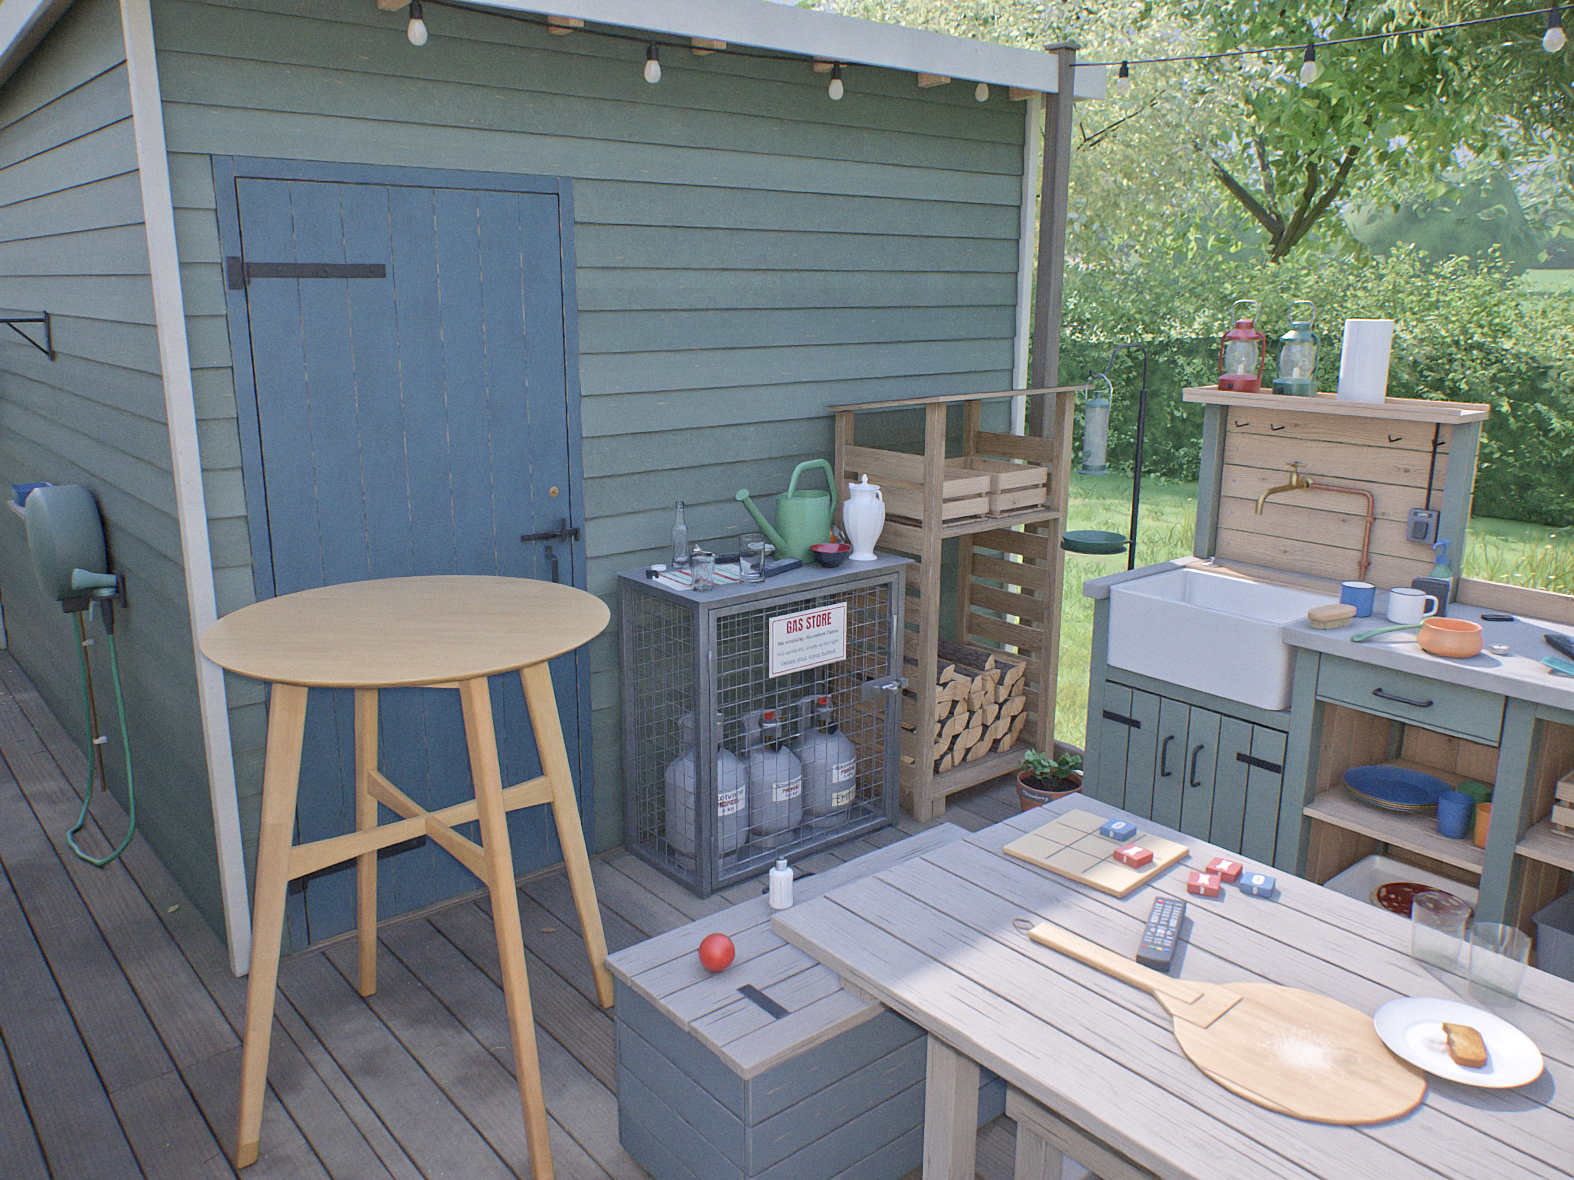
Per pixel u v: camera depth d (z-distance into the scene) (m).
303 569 3.103
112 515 3.620
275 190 2.895
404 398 3.188
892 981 1.821
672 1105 2.319
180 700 3.310
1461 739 3.414
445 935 3.382
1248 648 3.243
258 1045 2.453
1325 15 23.669
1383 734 3.501
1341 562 3.602
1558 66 14.813
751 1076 2.097
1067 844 2.236
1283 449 3.688
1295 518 3.691
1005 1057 1.643
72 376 3.782
